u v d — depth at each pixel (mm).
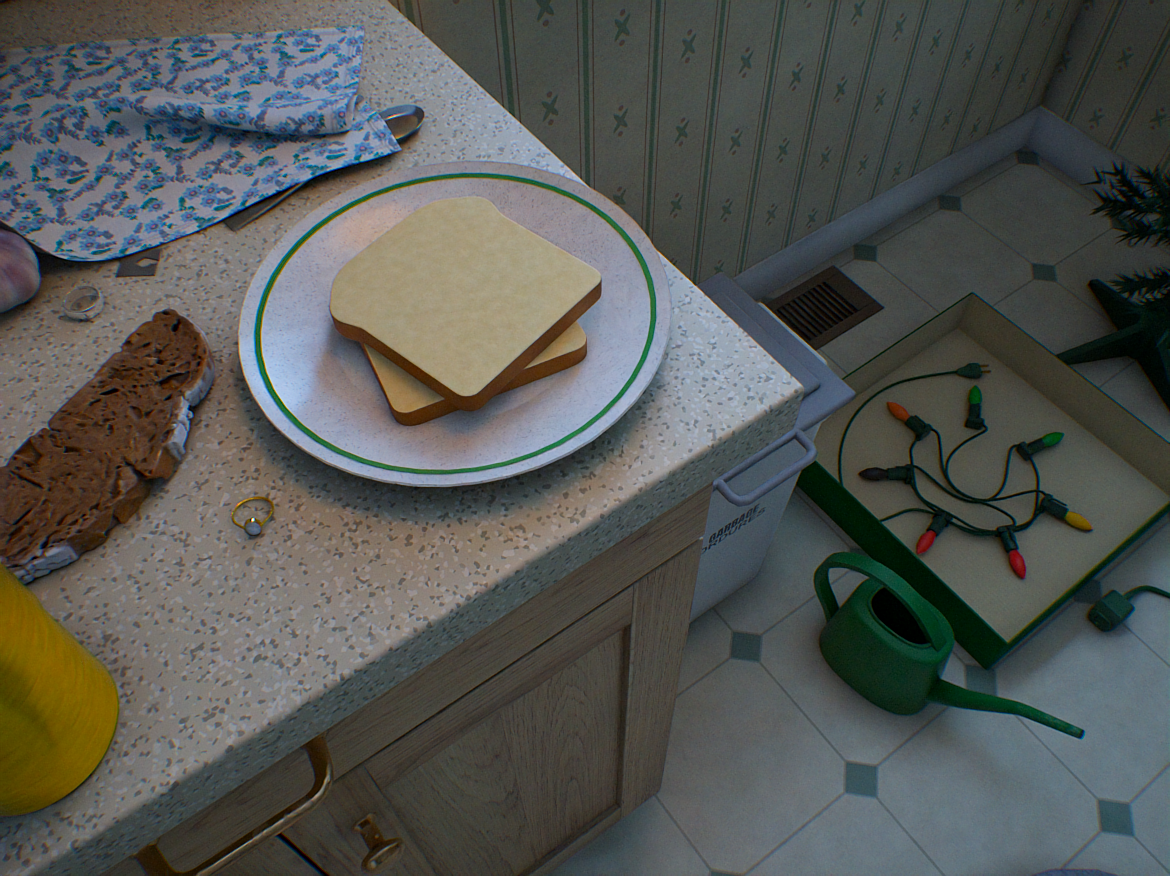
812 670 1368
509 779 810
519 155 612
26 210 589
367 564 450
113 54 679
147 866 479
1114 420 1532
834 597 1364
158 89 655
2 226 544
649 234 1445
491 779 781
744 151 1446
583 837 1100
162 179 603
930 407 1620
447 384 467
